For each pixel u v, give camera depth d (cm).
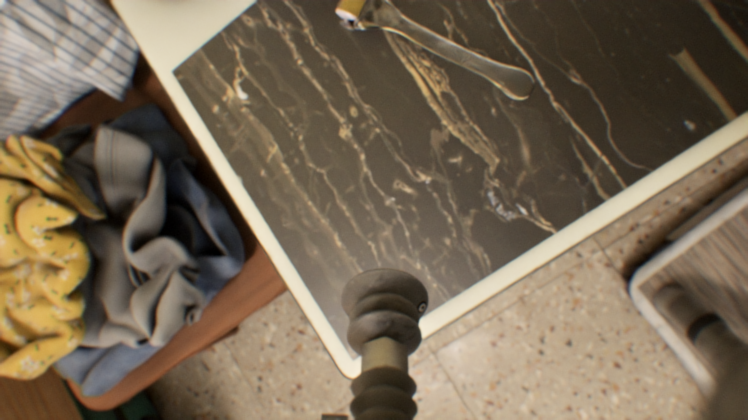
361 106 37.3
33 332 60.3
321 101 38.0
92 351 70.8
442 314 36.6
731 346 72.6
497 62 35.2
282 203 38.7
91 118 76.3
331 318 38.1
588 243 104.2
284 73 38.5
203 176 72.5
